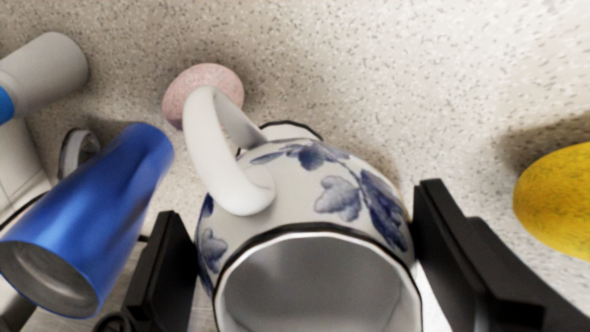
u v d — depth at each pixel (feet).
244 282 0.536
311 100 0.977
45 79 0.966
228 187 0.283
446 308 0.312
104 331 0.323
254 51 0.946
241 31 0.926
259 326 0.476
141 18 0.986
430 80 0.860
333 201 0.343
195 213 1.368
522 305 0.237
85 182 0.869
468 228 0.280
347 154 0.402
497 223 1.024
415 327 0.329
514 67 0.802
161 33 0.993
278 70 0.956
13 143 1.301
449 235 0.284
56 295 0.901
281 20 0.883
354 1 0.814
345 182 0.356
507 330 0.247
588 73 0.792
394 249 0.335
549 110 0.837
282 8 0.867
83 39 1.076
